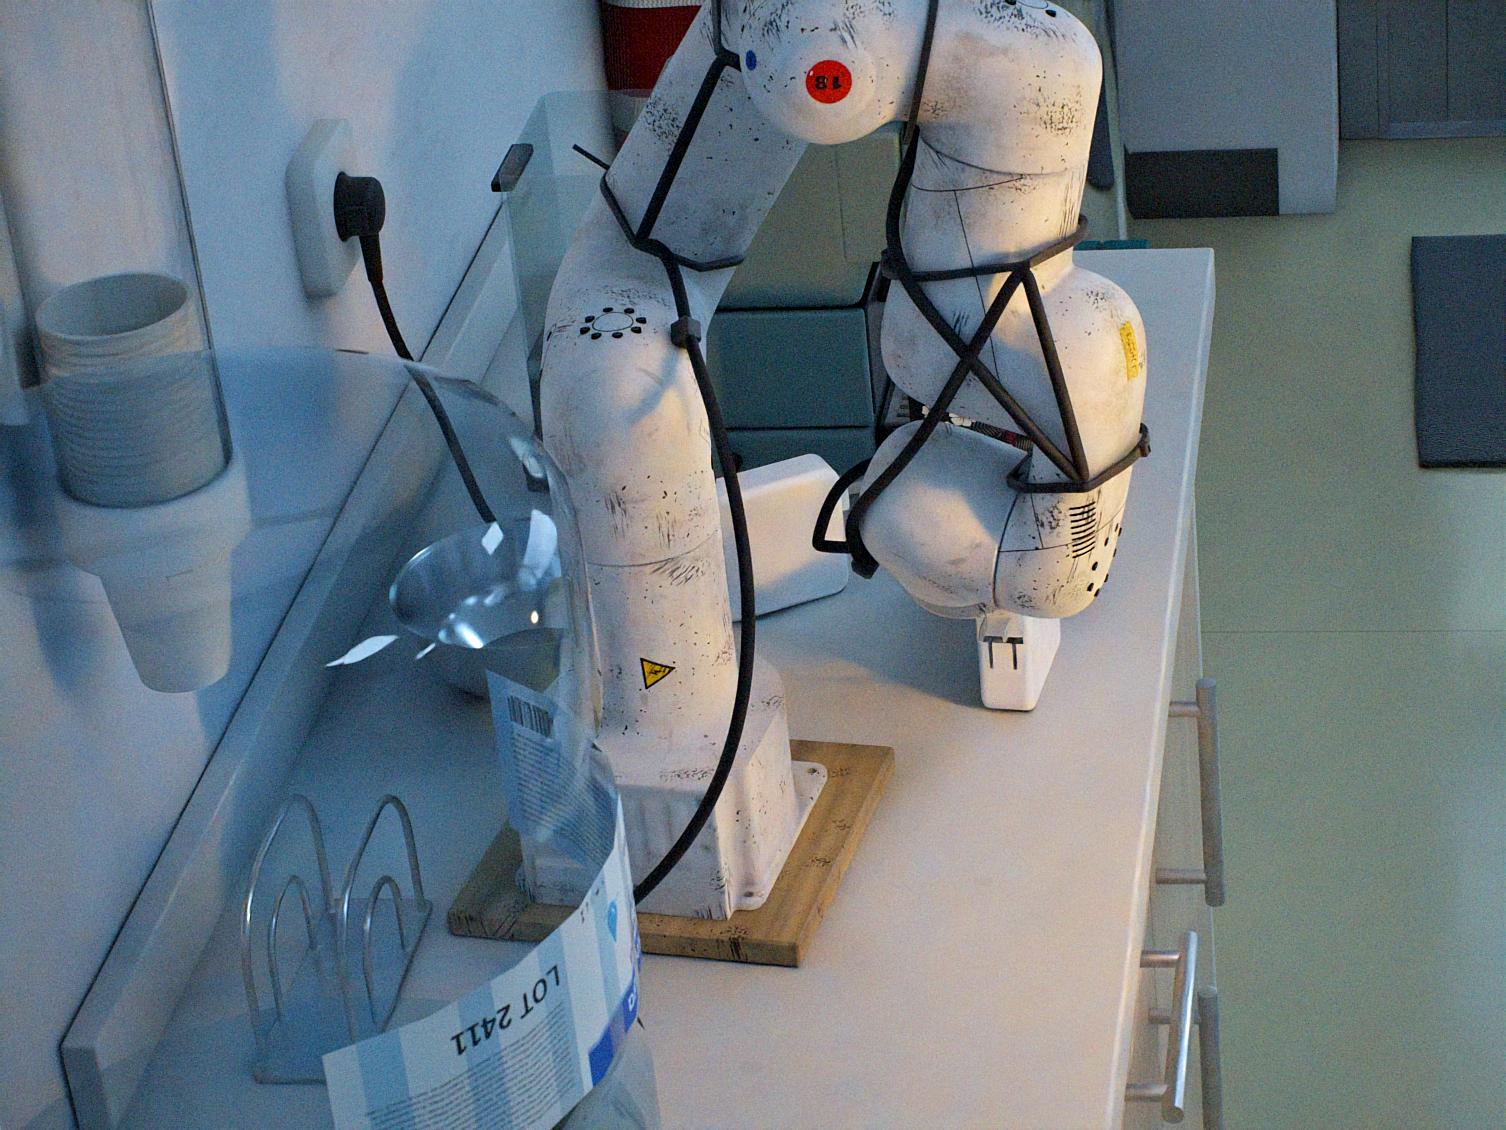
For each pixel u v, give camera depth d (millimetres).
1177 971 1956
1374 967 3283
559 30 2712
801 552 2092
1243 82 4636
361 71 2213
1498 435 4119
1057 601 1769
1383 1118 3096
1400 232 4631
